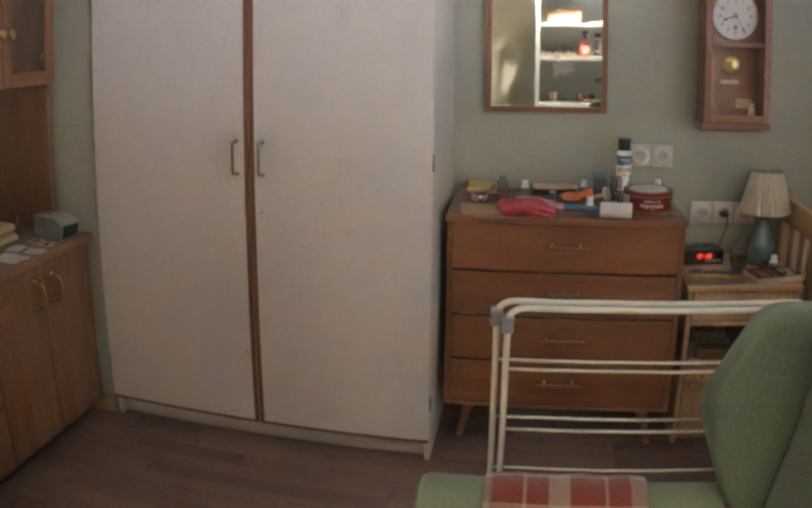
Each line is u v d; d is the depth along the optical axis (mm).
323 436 2369
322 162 2246
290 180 2270
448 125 2565
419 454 2301
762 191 2361
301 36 2234
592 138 2668
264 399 2341
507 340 1223
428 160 2181
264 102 2271
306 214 2267
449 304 2357
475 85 2740
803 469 952
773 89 2524
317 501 2017
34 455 2104
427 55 2163
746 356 1072
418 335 2221
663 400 2239
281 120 2263
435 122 2214
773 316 1070
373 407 2267
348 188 2235
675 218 2223
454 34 2717
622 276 2244
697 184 2600
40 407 2087
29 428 2016
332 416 2297
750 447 1070
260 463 2219
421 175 2188
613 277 2248
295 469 2193
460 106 2756
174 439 2332
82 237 2364
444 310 2572
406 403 2244
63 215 2345
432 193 2191
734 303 1163
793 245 2368
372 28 2190
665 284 2216
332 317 2273
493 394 1286
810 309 1060
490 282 2326
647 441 2294
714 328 2484
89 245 2458
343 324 2267
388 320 2237
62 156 2457
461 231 2334
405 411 2246
